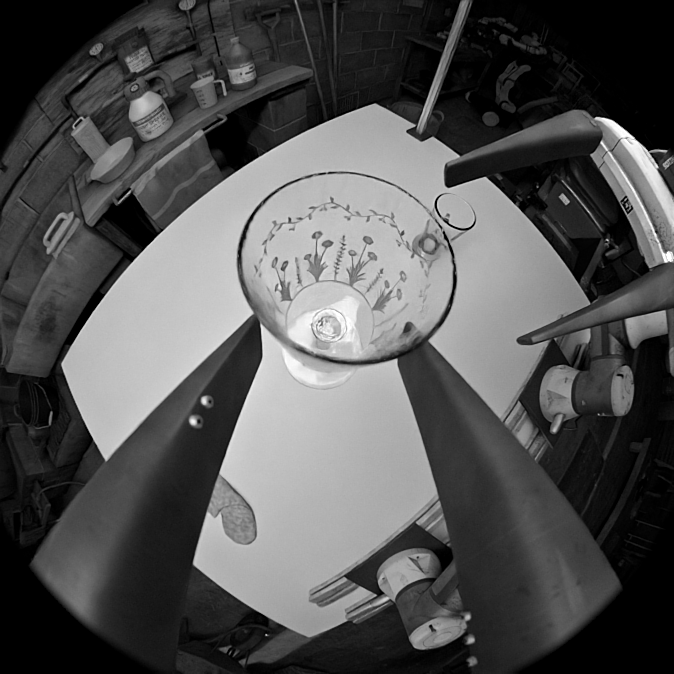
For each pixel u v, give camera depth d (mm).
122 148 518
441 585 220
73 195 514
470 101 1850
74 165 524
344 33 838
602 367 280
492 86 2120
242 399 77
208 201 525
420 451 447
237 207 522
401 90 1606
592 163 831
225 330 472
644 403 1367
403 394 465
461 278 513
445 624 160
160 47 358
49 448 825
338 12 633
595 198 821
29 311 437
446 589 205
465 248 528
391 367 473
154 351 457
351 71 1244
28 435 650
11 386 665
